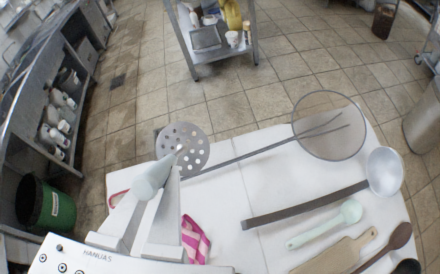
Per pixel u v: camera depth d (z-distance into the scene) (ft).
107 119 5.688
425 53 4.305
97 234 0.397
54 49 4.192
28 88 3.172
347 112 1.449
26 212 3.398
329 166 1.355
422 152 3.412
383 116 4.265
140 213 0.531
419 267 0.669
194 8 5.708
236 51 5.054
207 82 5.595
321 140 1.453
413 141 3.495
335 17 6.389
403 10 6.669
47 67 3.908
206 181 1.464
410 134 3.581
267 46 5.936
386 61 5.064
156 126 5.210
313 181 1.332
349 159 1.346
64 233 4.221
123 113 5.655
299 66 5.374
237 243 1.238
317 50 5.591
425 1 6.251
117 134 5.342
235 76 5.532
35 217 2.996
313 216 1.228
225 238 1.265
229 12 5.082
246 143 1.545
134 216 0.490
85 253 0.321
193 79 5.538
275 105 4.908
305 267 1.057
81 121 5.928
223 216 1.334
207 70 5.817
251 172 1.440
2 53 3.010
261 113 4.868
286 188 1.347
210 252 1.236
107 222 0.445
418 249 2.627
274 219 1.216
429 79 4.467
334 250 1.066
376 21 5.198
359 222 1.134
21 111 2.918
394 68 4.888
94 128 5.641
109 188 1.563
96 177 4.842
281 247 1.178
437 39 3.171
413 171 3.477
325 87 4.926
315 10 6.724
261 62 5.640
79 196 4.673
